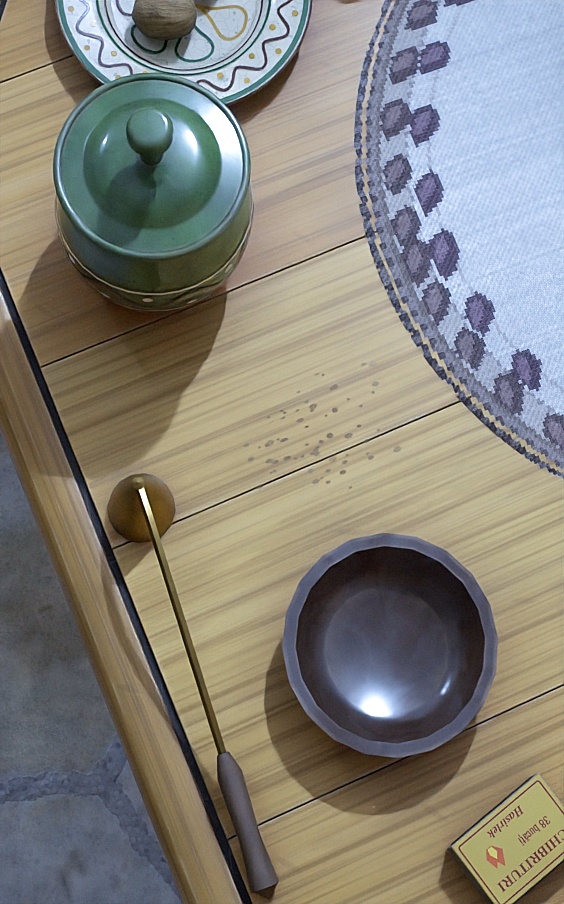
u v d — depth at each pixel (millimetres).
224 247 793
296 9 886
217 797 784
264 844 779
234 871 777
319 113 885
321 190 873
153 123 741
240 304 853
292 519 823
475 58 897
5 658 1559
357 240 866
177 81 787
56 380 837
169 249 764
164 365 842
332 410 839
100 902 1503
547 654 810
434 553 797
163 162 765
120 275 788
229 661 802
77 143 776
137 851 1517
